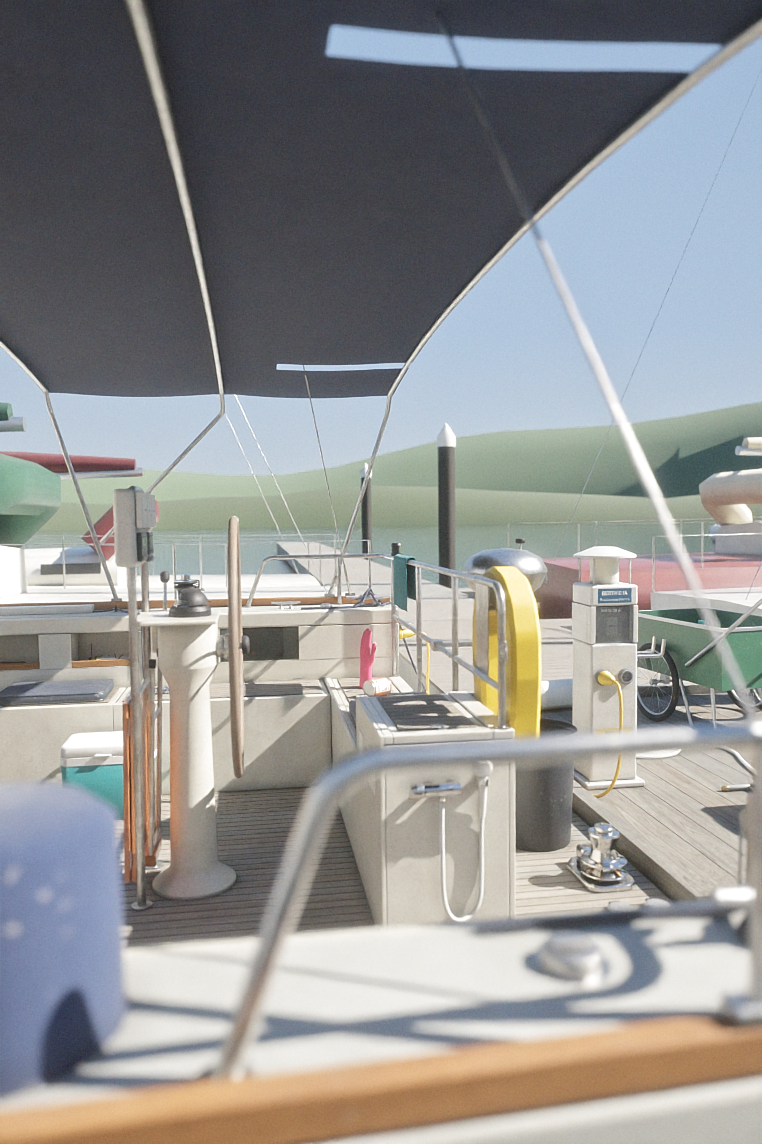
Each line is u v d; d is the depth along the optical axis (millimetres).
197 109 1612
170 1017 835
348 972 914
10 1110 643
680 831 3505
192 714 2968
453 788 2513
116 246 2466
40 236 2353
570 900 2888
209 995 873
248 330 3523
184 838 2983
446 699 3033
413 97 1517
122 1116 636
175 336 3586
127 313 3216
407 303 3166
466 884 2599
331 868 3177
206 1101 650
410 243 2461
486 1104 687
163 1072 752
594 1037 723
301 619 4560
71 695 4035
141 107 1602
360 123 1639
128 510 2769
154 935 2680
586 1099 704
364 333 3579
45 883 732
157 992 880
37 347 3714
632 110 1619
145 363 3972
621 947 960
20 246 2437
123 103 1580
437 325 3430
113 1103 649
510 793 2602
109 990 797
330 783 721
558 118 1640
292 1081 672
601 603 4026
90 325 3364
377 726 2653
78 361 3920
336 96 1520
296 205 2140
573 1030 806
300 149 1783
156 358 3902
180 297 3058
